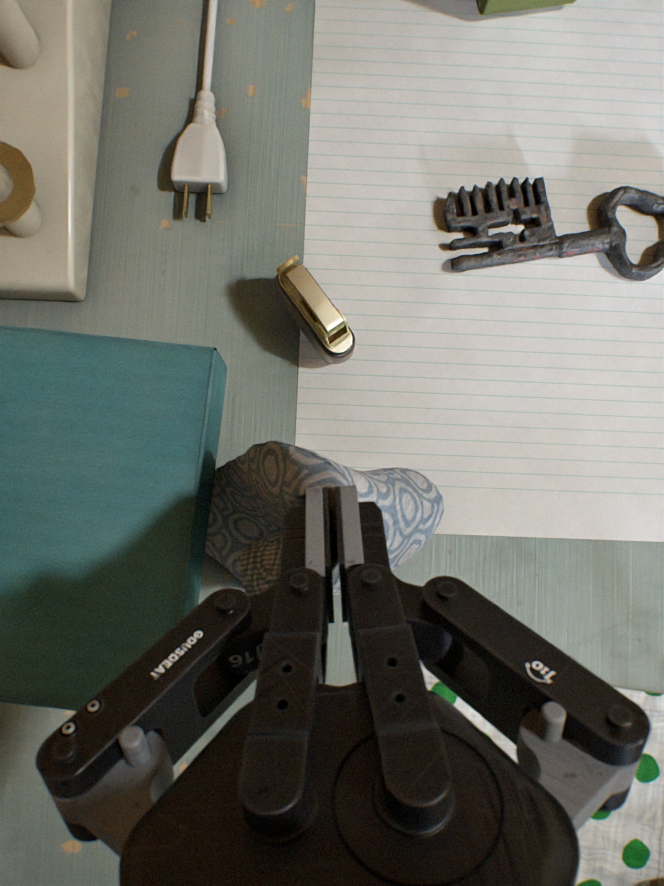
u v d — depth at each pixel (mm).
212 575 368
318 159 394
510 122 398
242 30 402
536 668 152
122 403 283
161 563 276
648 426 380
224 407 378
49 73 347
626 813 358
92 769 139
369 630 157
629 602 370
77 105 356
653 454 378
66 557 276
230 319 383
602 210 383
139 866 122
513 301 386
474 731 142
